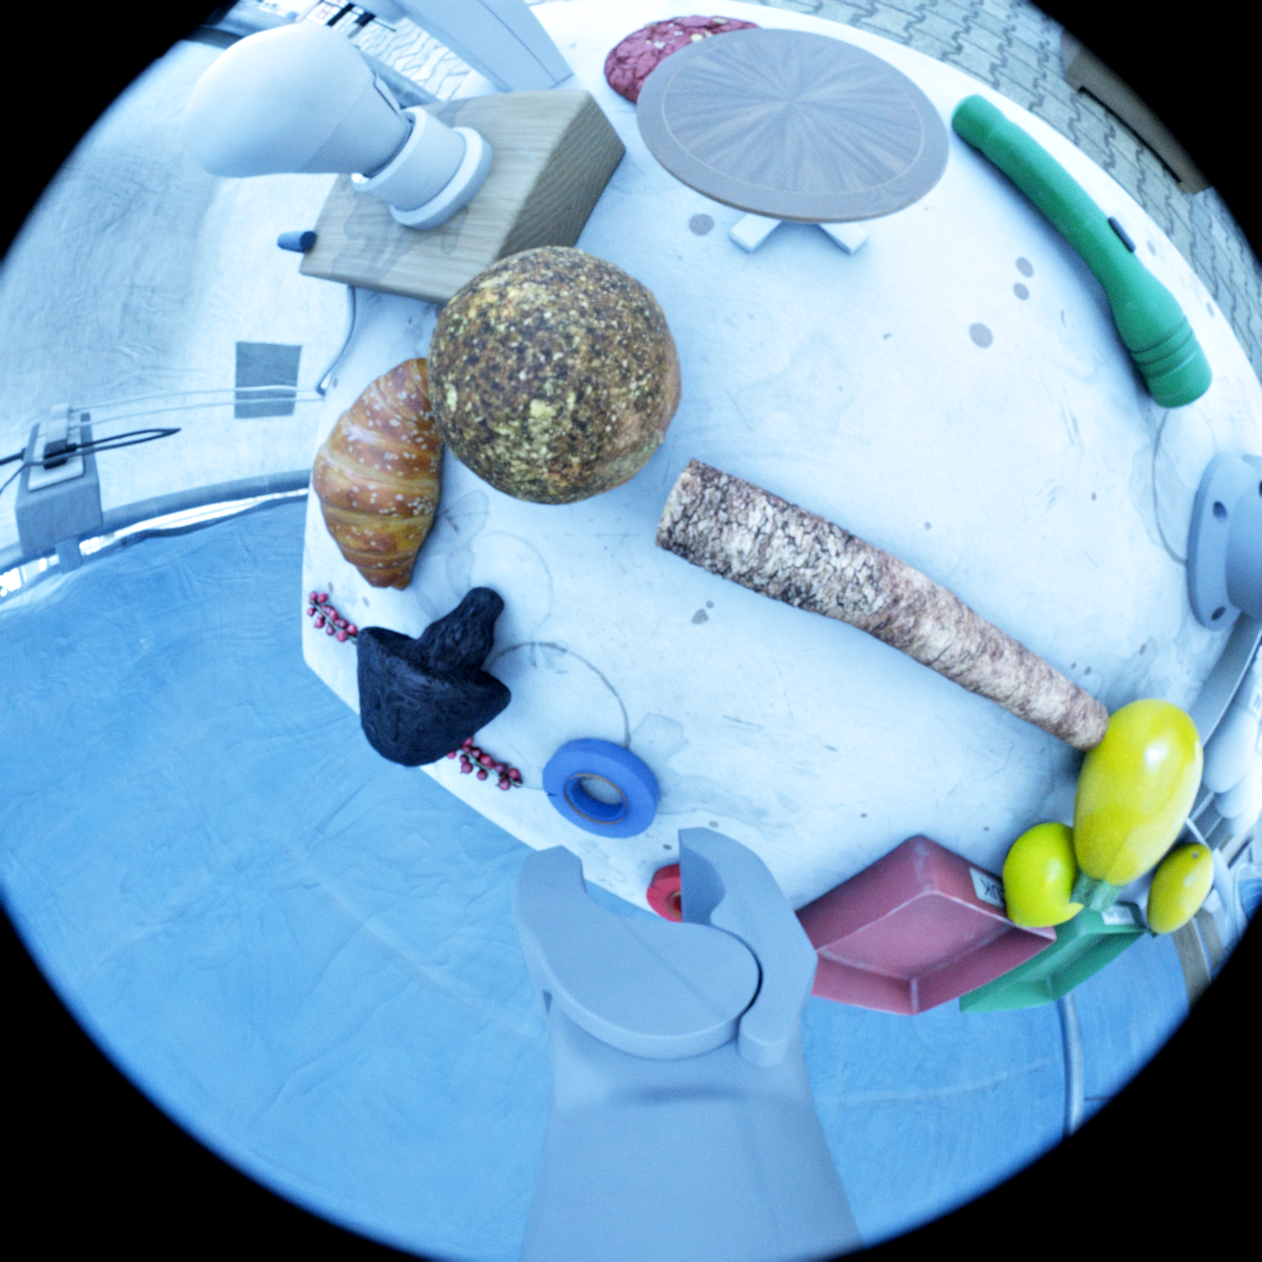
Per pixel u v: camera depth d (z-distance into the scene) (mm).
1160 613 105
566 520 199
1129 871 67
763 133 73
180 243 255
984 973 161
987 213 93
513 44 85
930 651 136
